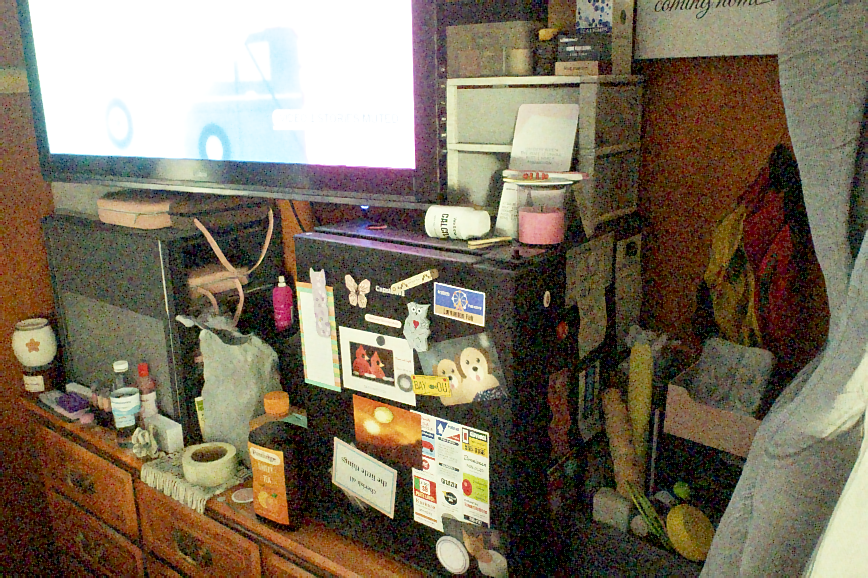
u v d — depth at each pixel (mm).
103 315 2079
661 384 1228
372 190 1299
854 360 393
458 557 1182
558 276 1103
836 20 448
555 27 1267
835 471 424
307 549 1347
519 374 1053
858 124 444
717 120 1270
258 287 1871
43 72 1713
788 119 497
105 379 2100
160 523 1700
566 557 1285
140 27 1510
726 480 1112
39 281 2090
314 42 1294
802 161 493
